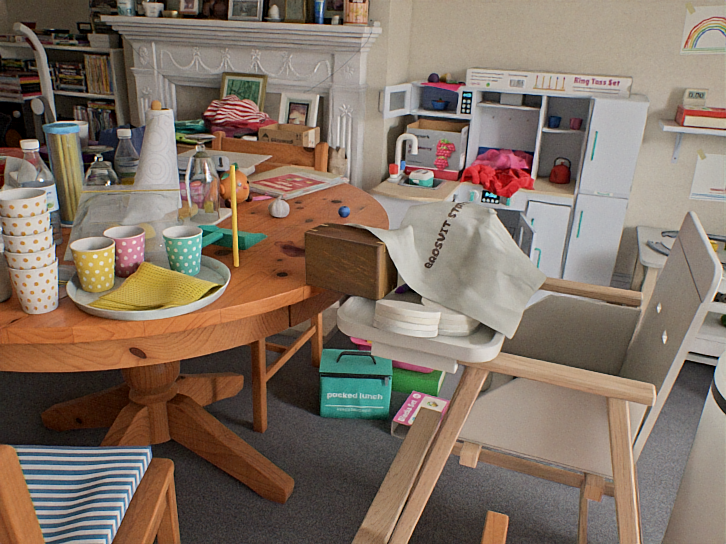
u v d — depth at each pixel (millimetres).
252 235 1271
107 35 2931
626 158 2254
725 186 2443
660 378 900
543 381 903
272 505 1621
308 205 1582
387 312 907
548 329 1247
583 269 2454
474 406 1004
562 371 901
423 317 899
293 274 1143
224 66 2659
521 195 2453
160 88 2812
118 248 1058
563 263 2487
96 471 1030
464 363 940
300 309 1194
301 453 1822
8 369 1003
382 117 2393
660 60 2374
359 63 2431
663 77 2391
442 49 2654
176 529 1147
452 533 1555
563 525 1595
